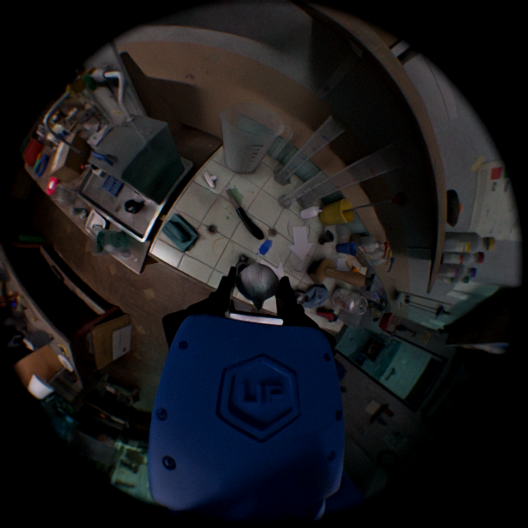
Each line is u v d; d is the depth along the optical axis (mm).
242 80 116
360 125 128
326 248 499
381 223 359
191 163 325
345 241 541
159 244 307
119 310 851
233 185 355
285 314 106
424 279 345
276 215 411
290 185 415
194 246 343
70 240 494
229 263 382
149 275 978
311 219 458
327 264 434
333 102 112
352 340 2392
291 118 204
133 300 924
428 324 630
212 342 52
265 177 383
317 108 145
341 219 373
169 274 1049
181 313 80
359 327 2399
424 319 635
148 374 983
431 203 128
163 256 315
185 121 286
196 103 198
